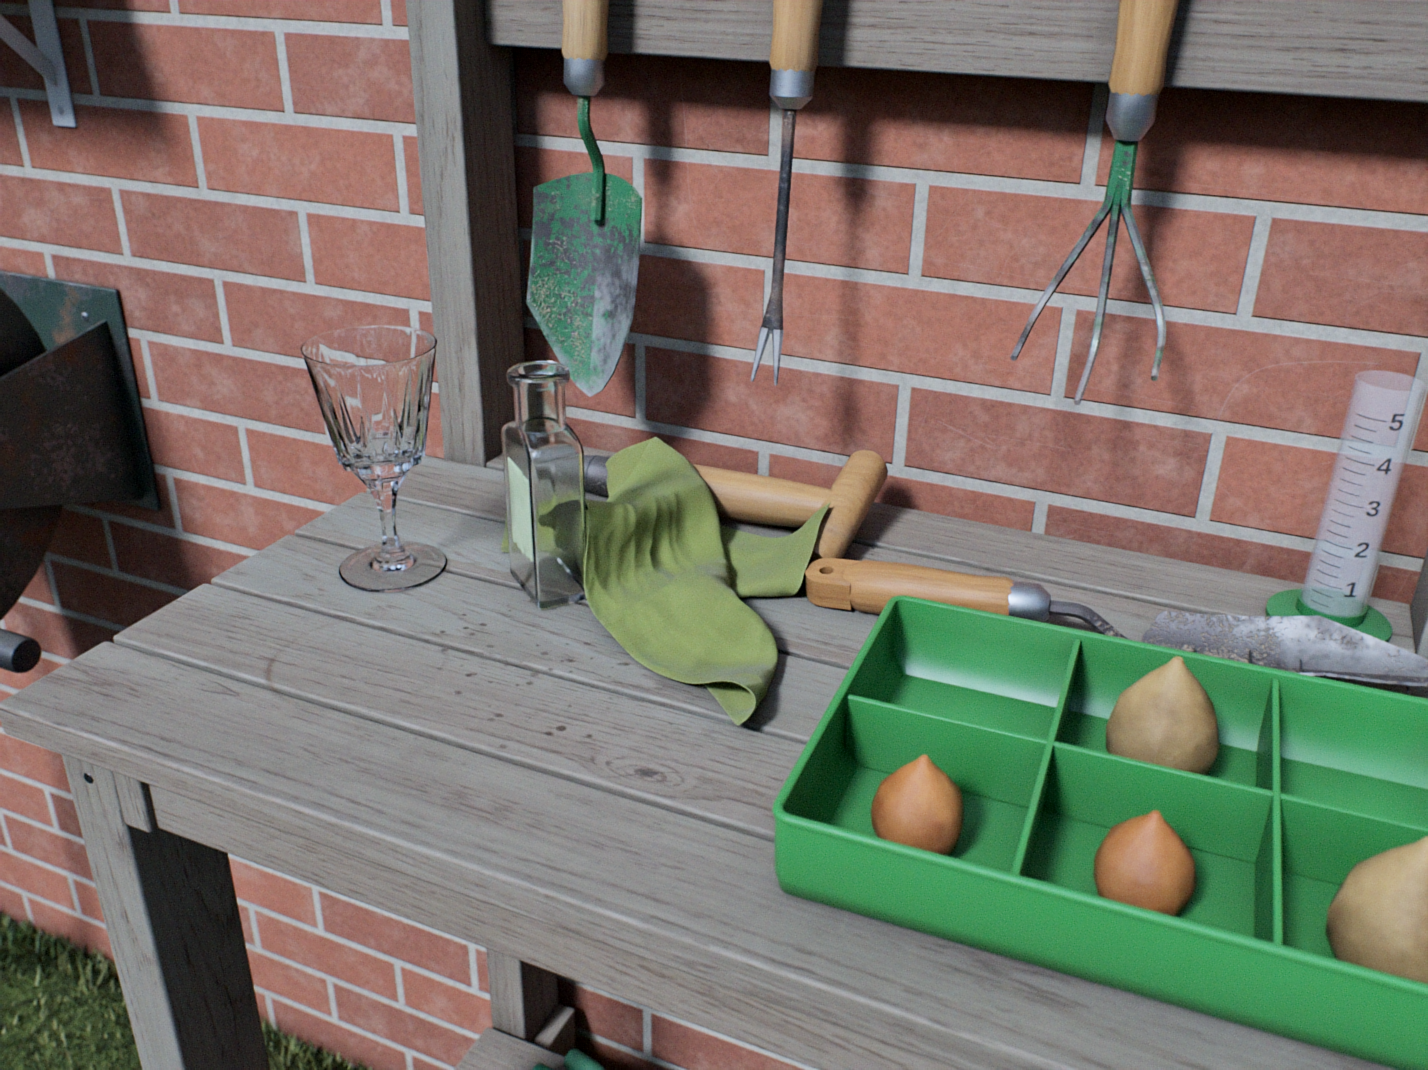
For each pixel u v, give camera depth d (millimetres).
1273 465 774
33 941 1644
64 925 1621
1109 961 469
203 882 735
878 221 815
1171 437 793
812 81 720
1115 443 809
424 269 978
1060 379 807
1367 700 591
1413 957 451
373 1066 1455
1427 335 711
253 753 605
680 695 656
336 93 947
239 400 1116
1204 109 712
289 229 1017
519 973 1155
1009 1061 455
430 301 987
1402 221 694
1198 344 764
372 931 1351
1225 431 778
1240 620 694
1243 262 735
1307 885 527
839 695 578
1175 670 565
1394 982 426
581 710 642
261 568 775
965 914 485
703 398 921
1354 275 714
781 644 704
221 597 742
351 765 597
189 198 1047
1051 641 640
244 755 603
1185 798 538
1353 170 694
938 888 485
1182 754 561
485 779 589
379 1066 1450
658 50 786
